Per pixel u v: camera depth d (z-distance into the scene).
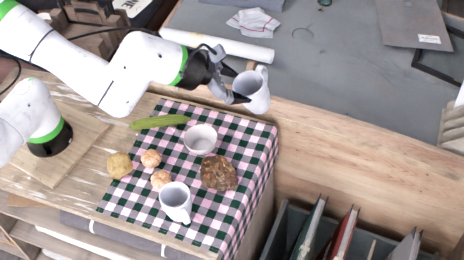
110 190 1.652
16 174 1.770
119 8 2.020
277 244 2.022
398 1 1.718
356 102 1.583
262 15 1.801
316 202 1.787
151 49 1.142
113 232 1.835
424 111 1.510
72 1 1.899
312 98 1.627
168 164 1.643
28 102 1.549
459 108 1.375
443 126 1.459
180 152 1.651
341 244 1.684
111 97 1.241
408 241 1.652
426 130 1.481
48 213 2.018
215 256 1.482
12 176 1.771
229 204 1.536
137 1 2.018
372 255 1.957
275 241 1.957
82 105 1.832
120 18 1.865
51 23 1.940
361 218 1.898
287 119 1.620
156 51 1.148
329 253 1.826
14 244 2.638
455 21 1.636
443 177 1.451
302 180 1.885
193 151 1.591
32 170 1.741
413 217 1.714
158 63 1.160
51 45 1.228
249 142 1.609
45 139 1.683
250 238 1.838
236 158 1.596
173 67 1.174
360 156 1.595
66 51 1.234
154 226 1.564
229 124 1.654
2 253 2.750
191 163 1.625
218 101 1.711
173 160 1.645
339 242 1.688
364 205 1.816
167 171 1.633
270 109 1.617
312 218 1.730
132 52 1.141
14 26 1.207
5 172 1.786
